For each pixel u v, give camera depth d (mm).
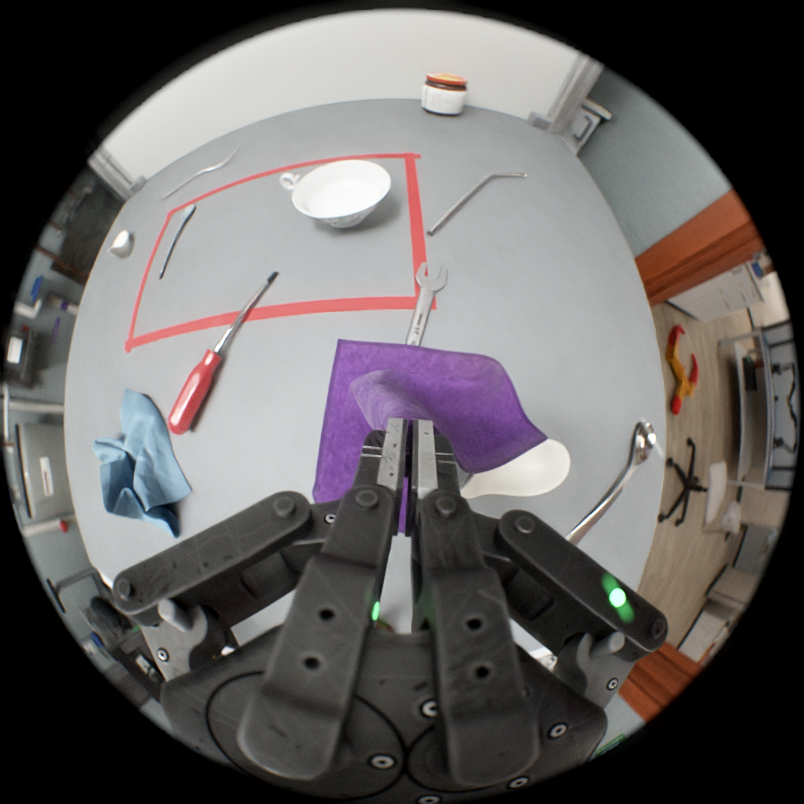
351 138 262
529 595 55
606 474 248
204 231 247
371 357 242
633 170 252
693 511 996
